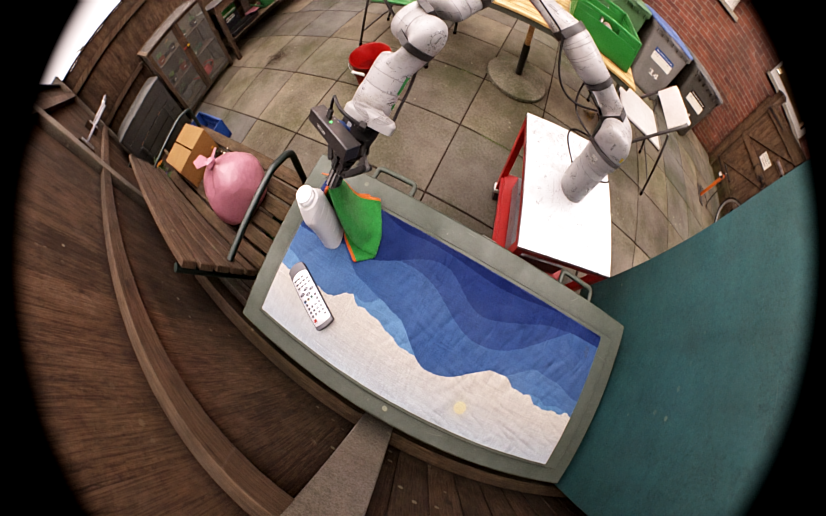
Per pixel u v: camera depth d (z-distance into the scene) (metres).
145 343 0.239
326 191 0.588
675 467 0.171
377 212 0.726
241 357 0.658
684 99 1.162
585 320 0.672
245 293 1.237
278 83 1.656
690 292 0.386
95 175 0.318
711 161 1.494
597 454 0.509
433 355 0.656
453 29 1.742
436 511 0.444
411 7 0.338
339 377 0.658
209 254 0.618
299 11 1.979
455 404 0.626
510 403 0.621
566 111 1.540
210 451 0.204
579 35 0.340
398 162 1.445
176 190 0.868
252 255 0.910
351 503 0.310
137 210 0.689
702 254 0.354
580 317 0.675
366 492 0.365
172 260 0.765
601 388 0.620
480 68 1.617
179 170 0.838
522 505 0.563
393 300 0.687
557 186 0.751
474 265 0.702
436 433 0.621
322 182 0.765
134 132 0.881
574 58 0.391
